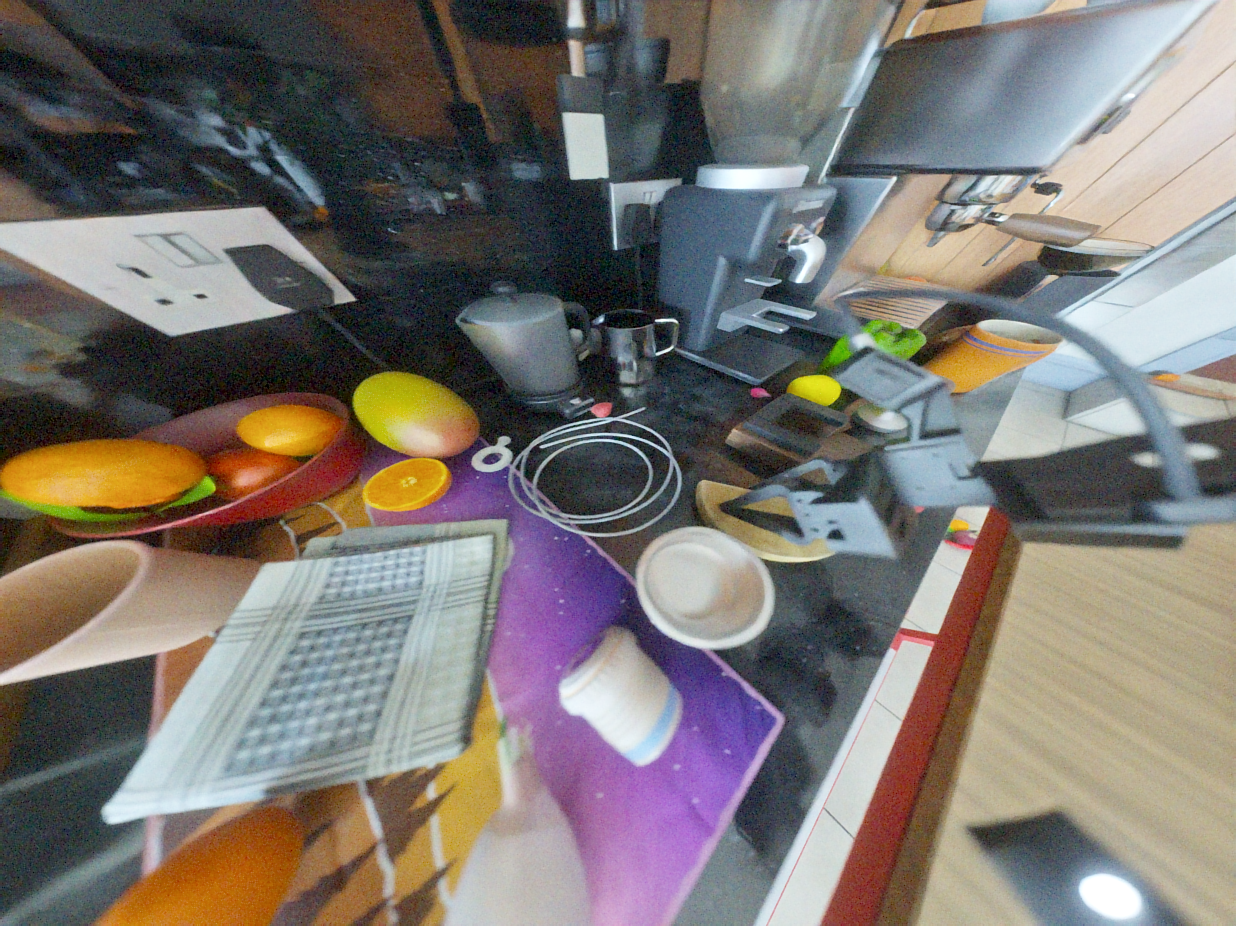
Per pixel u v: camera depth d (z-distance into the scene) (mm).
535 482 278
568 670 157
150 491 174
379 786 146
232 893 104
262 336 261
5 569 230
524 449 314
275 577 195
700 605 190
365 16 185
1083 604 201
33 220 165
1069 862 54
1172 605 200
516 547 234
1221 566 219
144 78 159
